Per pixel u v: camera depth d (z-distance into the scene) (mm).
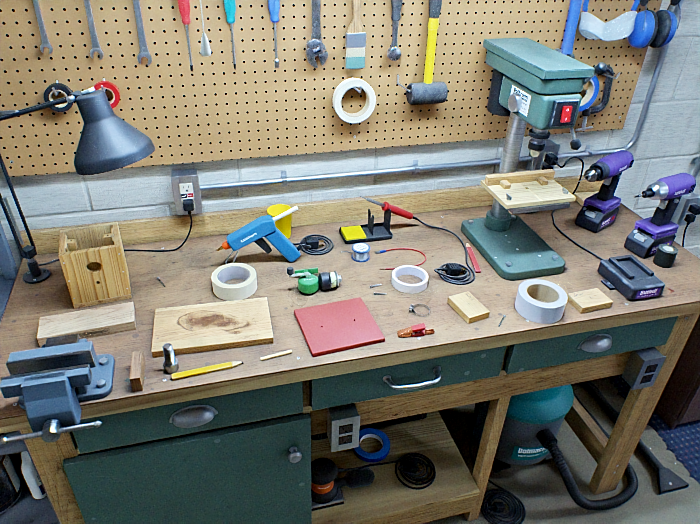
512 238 1636
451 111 1635
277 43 1407
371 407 1428
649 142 1923
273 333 1307
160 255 1560
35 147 1391
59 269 1491
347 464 1847
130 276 1475
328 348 1253
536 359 1467
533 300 1361
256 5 1347
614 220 1778
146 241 1607
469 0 1474
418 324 1313
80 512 1358
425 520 1796
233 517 1494
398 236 1681
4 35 1247
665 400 2270
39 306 1362
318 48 1416
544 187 1521
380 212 1762
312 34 1397
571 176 1900
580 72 1295
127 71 1352
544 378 1553
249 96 1460
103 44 1307
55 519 1745
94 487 1297
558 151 1844
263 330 1286
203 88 1419
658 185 1512
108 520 1371
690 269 1581
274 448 1387
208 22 1340
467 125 1674
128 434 1235
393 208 1646
